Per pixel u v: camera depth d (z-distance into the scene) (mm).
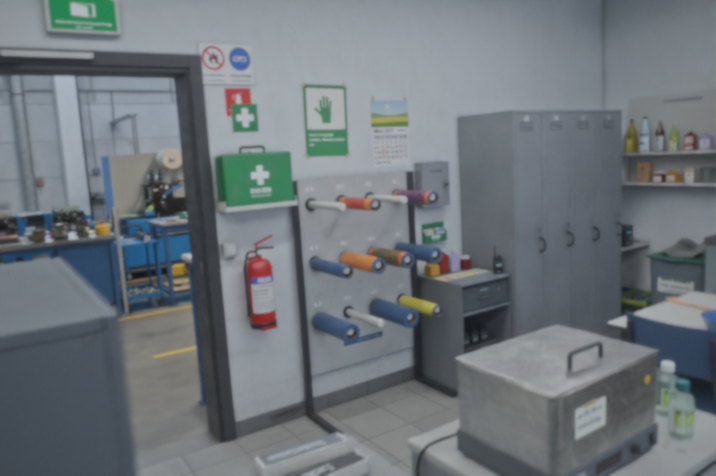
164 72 2920
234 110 3132
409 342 3931
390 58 3680
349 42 3503
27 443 501
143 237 6405
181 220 6613
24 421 499
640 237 4828
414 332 3934
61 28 2603
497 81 4226
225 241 3173
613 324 2629
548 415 1014
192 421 3554
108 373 535
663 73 4493
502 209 3793
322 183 3449
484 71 4145
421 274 3937
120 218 8530
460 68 4016
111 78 10301
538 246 3867
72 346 516
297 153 3372
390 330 3830
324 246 3494
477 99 4130
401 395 3763
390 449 3081
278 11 3230
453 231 4107
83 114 10098
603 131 4163
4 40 2522
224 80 3085
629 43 4693
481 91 4145
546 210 3881
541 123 3783
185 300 6766
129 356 4857
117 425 544
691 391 2534
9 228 7326
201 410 3707
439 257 3522
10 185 9572
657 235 4702
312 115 3400
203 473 2945
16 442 497
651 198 4705
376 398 3740
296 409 3507
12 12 2530
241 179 3044
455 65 3988
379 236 3716
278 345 3408
